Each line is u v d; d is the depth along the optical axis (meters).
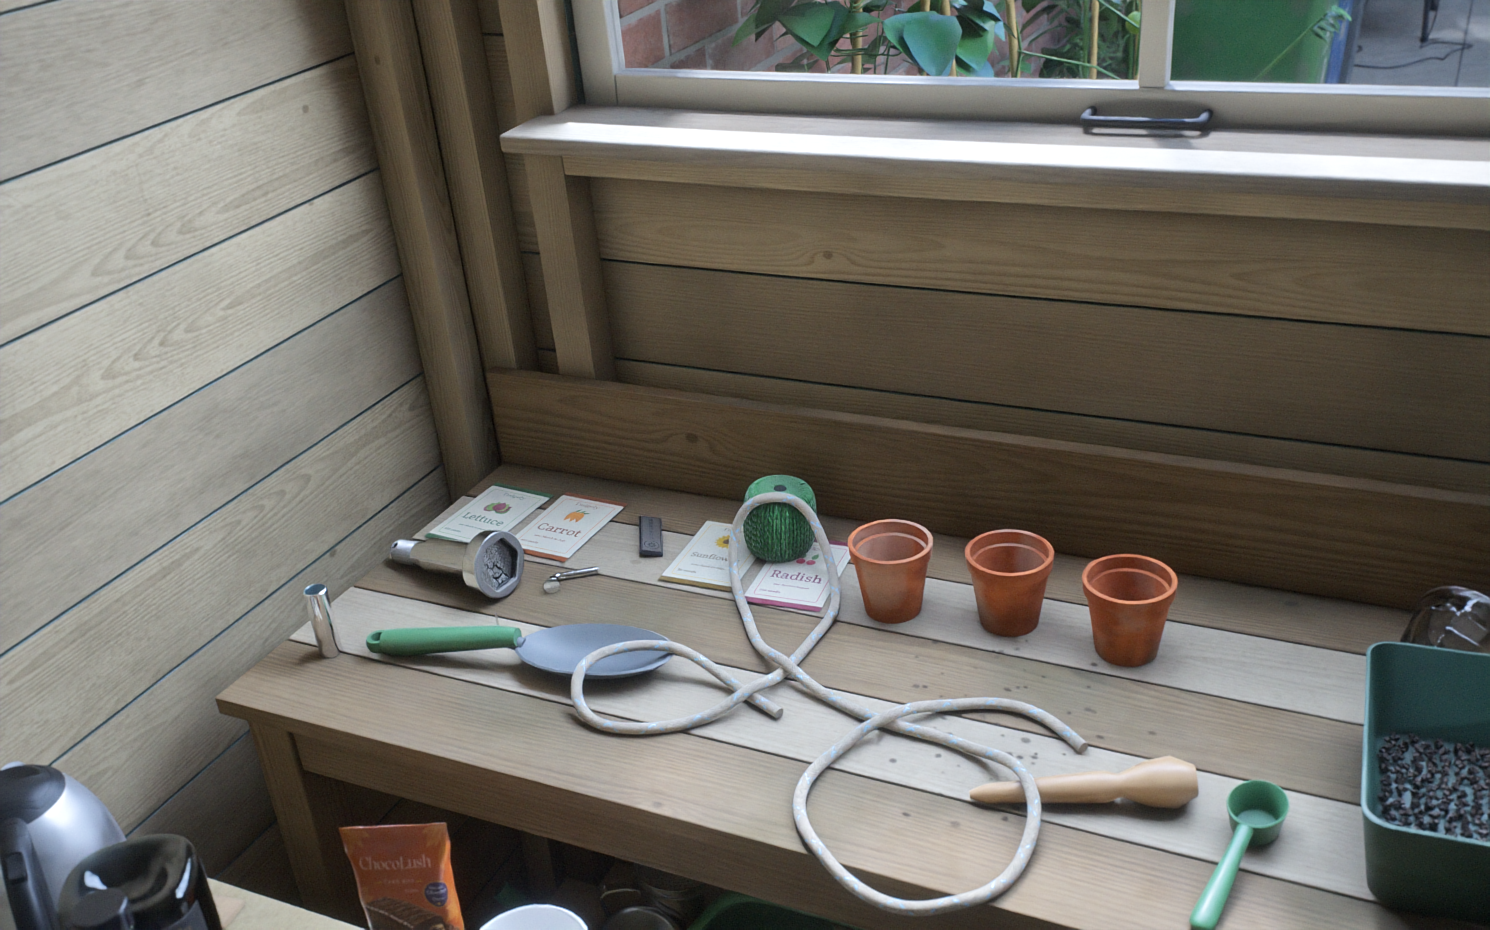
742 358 1.597
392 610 1.467
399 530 1.684
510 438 1.709
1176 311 1.361
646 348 1.648
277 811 1.433
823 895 1.157
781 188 1.424
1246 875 1.061
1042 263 1.395
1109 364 1.414
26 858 1.040
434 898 1.053
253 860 1.543
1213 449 1.410
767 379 1.596
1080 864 1.083
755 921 1.664
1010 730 1.223
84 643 1.305
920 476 1.485
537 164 1.535
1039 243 1.387
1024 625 1.333
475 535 1.452
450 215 1.612
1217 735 1.198
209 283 1.377
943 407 1.516
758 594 1.433
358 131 1.532
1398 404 1.314
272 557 1.503
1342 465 1.363
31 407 1.222
